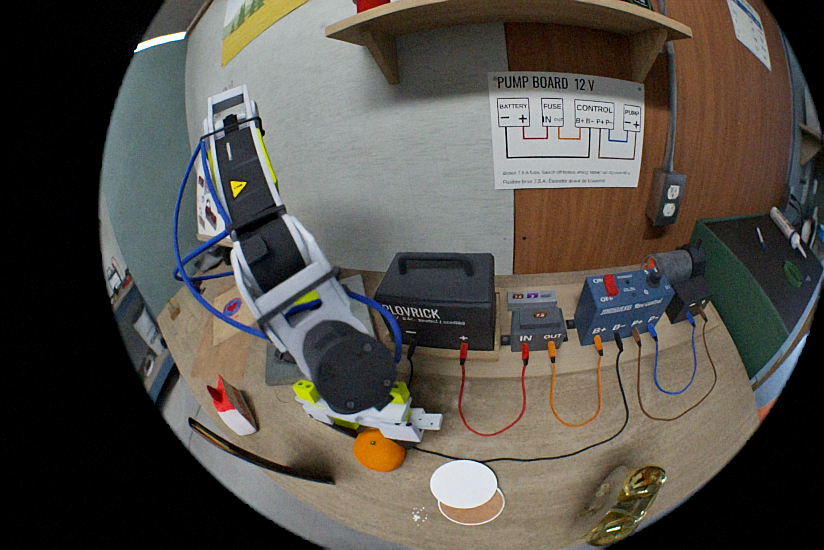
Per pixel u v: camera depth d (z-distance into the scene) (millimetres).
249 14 270
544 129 382
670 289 255
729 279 254
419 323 312
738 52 168
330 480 113
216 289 448
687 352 227
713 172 344
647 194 405
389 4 214
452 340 323
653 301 256
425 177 450
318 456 148
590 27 279
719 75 234
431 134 412
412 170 446
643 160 376
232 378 212
